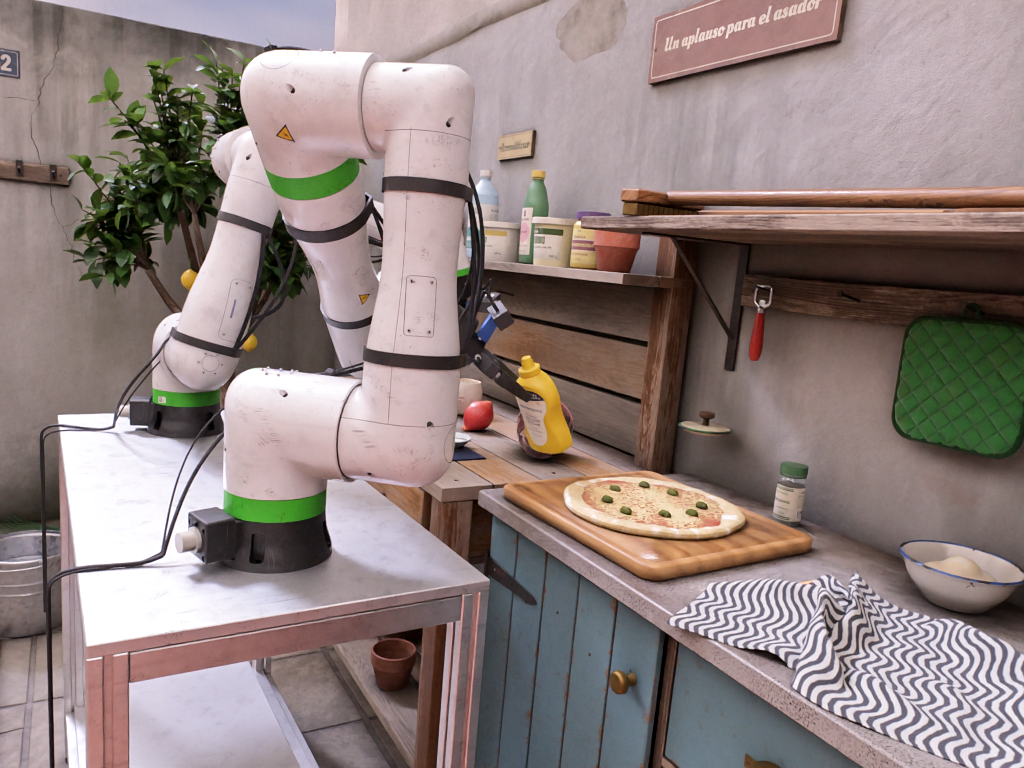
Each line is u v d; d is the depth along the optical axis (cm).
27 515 331.7
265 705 172.7
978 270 112.3
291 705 216.2
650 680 102.7
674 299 159.6
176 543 98.3
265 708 171.6
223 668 186.1
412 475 96.5
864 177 128.0
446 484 144.2
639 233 145.2
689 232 127.2
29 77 302.5
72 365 329.0
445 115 90.4
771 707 87.6
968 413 108.7
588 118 195.0
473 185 103.2
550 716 124.4
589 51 194.1
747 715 90.8
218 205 344.7
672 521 119.4
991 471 111.1
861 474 129.4
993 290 110.5
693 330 163.5
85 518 113.5
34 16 299.5
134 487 128.9
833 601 91.4
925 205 92.9
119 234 275.5
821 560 118.1
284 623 90.1
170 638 83.7
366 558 107.6
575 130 200.1
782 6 140.6
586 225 143.1
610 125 187.2
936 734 72.8
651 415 165.0
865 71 127.6
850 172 130.3
